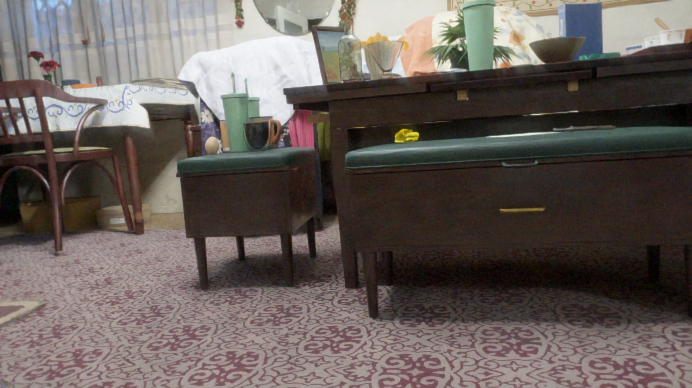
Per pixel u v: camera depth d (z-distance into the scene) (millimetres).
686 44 1363
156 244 2611
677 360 1024
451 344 1175
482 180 1261
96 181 3929
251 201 1673
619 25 3095
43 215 3298
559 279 1583
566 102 1446
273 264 2028
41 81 2461
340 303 1511
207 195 1689
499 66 2602
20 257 2535
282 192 1657
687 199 1175
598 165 1205
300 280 1779
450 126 1614
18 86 2450
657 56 1353
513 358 1084
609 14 3098
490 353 1115
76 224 3295
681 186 1175
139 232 2923
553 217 1238
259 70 2500
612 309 1312
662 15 3043
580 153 1198
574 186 1221
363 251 1342
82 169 3942
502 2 3199
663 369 993
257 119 1814
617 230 1213
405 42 1684
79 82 3547
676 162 1171
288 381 1056
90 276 2052
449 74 1463
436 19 2677
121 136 3843
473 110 1498
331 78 1667
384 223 1322
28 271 2219
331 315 1417
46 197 3784
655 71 1362
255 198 1670
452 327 1272
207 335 1338
